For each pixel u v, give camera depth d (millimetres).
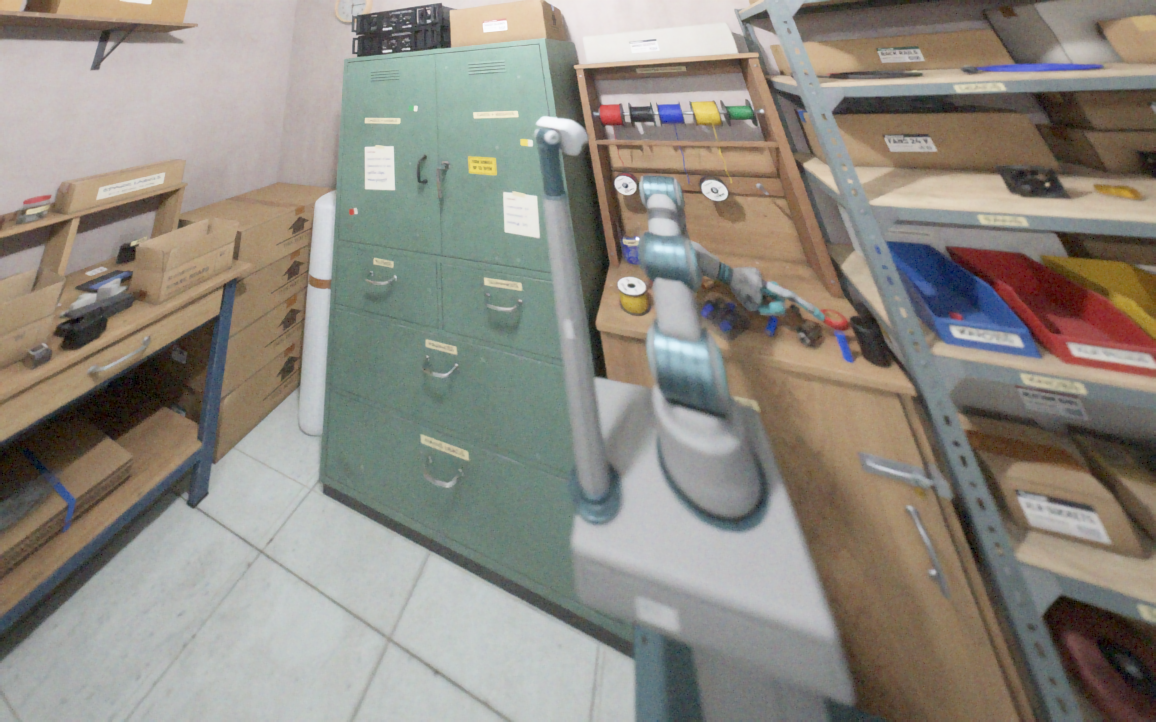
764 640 411
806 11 1360
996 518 651
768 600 425
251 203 1831
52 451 1125
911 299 831
